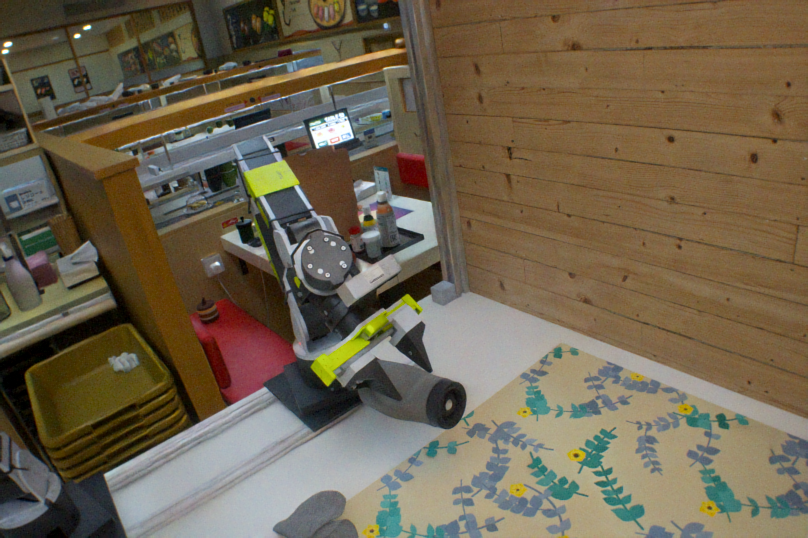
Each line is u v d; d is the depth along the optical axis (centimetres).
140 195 125.6
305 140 380.3
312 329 84.8
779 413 71.0
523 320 106.2
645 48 68.0
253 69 607.2
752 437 68.1
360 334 68.9
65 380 158.7
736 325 73.0
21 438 163.5
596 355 92.0
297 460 81.4
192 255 240.2
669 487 64.2
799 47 53.7
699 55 62.8
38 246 209.7
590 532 60.9
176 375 150.2
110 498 75.1
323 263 64.8
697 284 75.8
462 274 117.7
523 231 100.2
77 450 124.2
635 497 64.0
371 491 73.2
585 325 97.0
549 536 61.6
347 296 63.5
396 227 195.6
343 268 65.0
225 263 251.9
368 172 294.1
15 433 160.9
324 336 91.3
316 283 65.0
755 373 73.1
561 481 68.9
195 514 73.8
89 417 141.9
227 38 808.2
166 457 84.8
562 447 74.3
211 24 815.2
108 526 69.3
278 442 83.0
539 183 92.5
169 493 78.3
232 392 182.0
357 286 63.6
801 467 61.9
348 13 565.9
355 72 286.4
